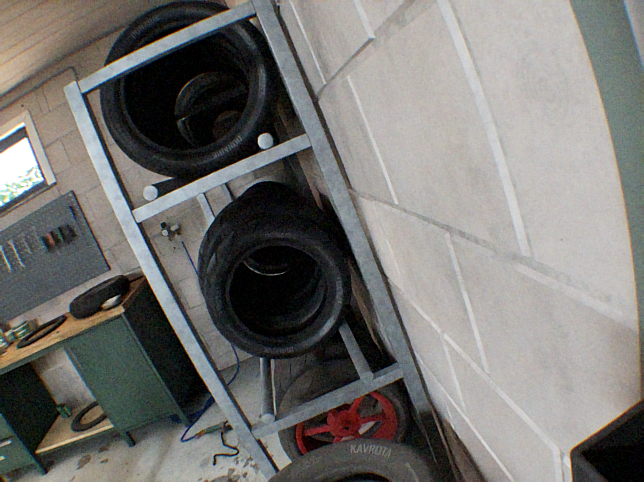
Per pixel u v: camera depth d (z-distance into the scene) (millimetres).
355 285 1880
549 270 283
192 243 2858
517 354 387
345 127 714
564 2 154
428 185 444
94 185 2660
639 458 103
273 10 791
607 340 229
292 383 1518
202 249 1282
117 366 2321
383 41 396
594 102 168
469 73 269
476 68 264
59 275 2723
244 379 2811
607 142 171
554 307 284
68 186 2628
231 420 972
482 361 510
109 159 815
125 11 2224
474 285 433
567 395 308
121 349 2304
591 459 98
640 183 138
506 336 398
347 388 1017
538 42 186
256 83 1039
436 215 460
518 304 344
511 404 463
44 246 2623
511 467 549
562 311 274
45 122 2504
